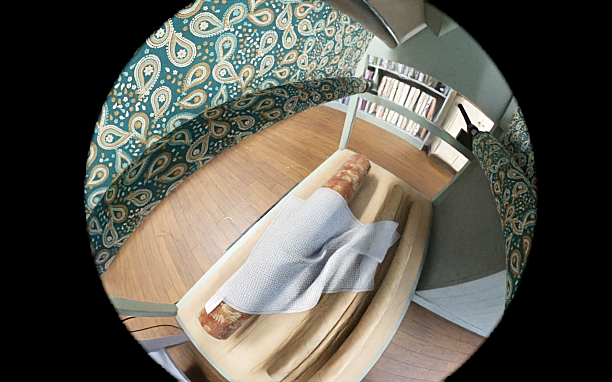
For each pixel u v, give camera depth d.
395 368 0.303
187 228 0.707
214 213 0.793
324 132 1.411
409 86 1.091
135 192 0.081
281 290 0.342
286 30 0.125
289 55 0.177
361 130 1.523
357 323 0.328
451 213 0.493
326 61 0.253
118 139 0.056
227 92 0.159
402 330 0.445
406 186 0.686
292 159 1.121
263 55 0.146
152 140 0.105
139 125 0.075
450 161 1.163
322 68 0.268
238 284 0.285
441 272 0.359
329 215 0.434
